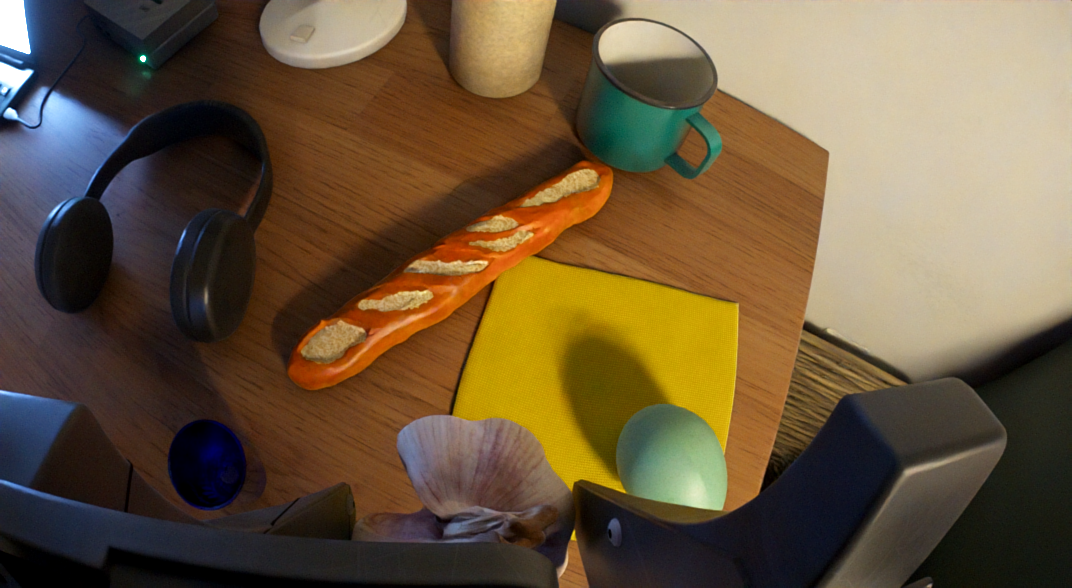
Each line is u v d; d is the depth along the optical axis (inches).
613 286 15.00
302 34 16.43
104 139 14.91
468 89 17.09
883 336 26.77
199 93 16.08
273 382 12.80
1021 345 21.16
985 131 14.53
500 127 16.78
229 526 2.94
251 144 14.42
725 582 2.52
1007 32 11.22
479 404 13.27
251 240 12.81
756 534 2.35
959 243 19.12
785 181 17.58
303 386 12.32
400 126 16.35
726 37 17.59
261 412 12.46
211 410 12.24
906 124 16.46
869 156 18.53
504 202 15.70
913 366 27.48
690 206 16.52
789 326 15.33
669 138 15.15
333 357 12.46
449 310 13.51
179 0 15.67
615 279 15.09
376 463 12.42
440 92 17.08
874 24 14.16
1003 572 16.10
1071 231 14.68
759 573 2.28
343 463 12.30
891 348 27.23
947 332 23.76
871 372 26.18
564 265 15.05
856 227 21.80
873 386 27.44
